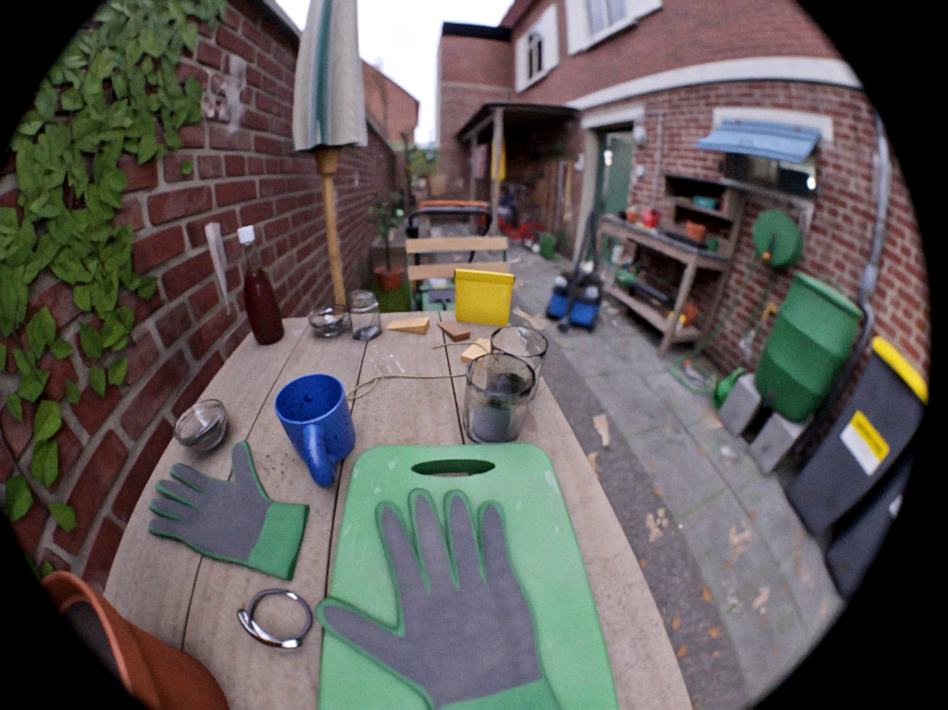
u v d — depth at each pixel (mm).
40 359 90
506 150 6063
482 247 1064
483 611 146
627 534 780
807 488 492
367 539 204
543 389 429
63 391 126
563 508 231
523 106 3062
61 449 102
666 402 1396
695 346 1847
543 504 237
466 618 141
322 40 439
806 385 626
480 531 208
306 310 1139
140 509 172
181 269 402
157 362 337
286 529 214
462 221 6897
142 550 131
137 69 123
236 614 119
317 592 170
